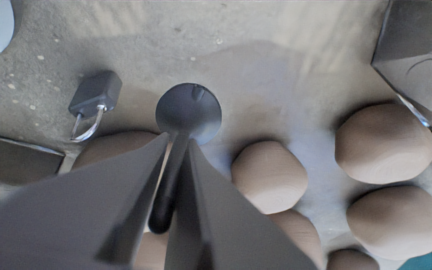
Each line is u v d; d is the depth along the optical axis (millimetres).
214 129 174
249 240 51
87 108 177
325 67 207
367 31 188
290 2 171
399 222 289
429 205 301
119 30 178
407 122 206
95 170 62
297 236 301
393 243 296
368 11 178
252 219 59
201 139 175
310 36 188
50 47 184
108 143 217
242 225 55
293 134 257
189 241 60
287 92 221
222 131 250
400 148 202
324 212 372
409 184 332
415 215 288
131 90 212
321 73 210
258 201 241
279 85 216
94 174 60
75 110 178
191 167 82
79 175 58
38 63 192
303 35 187
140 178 64
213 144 262
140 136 224
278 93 221
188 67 200
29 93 209
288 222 309
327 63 204
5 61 189
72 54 188
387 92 226
